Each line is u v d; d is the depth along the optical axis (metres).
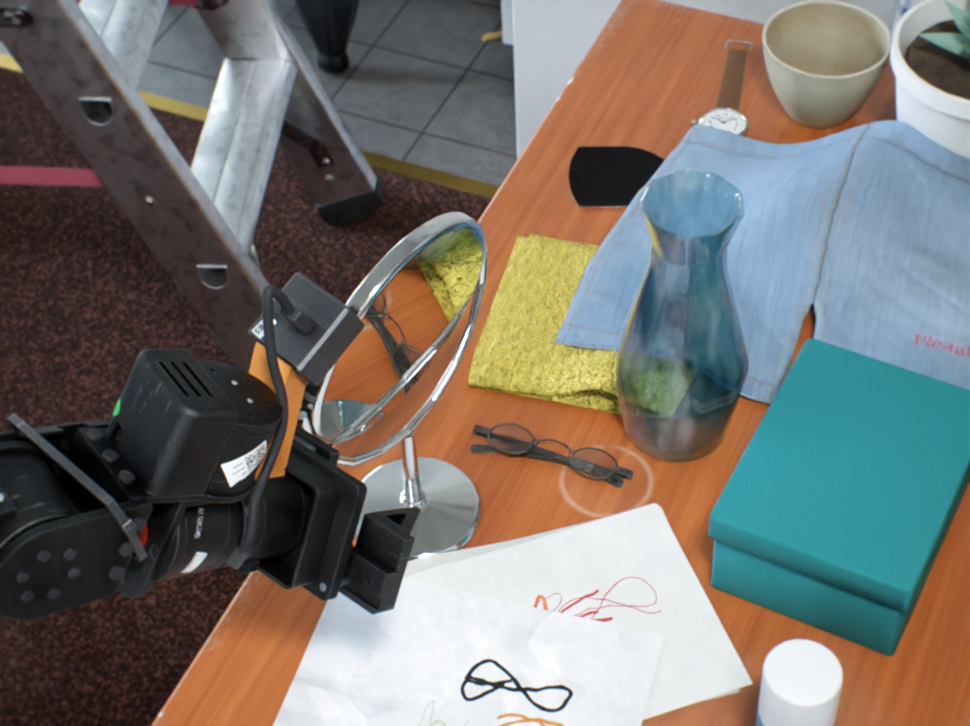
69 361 2.397
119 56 1.977
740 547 1.083
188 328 2.433
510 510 1.178
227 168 2.212
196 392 0.875
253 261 2.193
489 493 1.189
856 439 1.116
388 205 2.594
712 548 1.152
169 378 0.872
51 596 0.861
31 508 0.845
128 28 2.012
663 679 1.083
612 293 1.301
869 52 1.435
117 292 2.486
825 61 1.461
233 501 0.909
